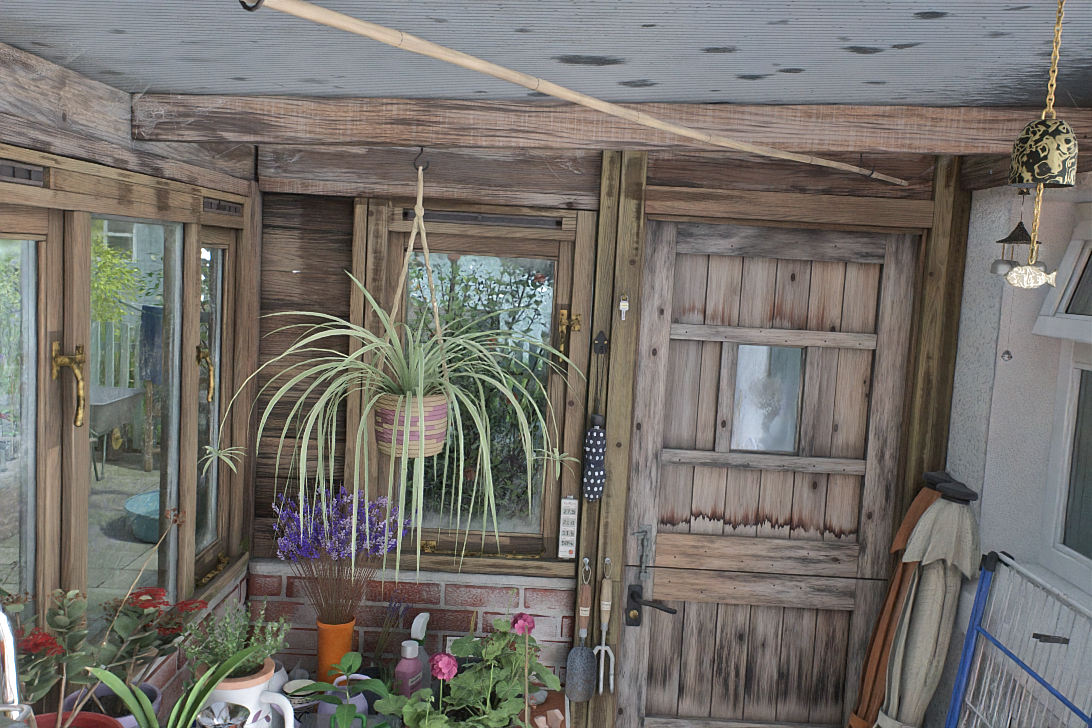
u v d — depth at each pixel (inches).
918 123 75.87
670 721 113.17
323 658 99.47
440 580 110.86
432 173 106.95
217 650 57.78
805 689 113.86
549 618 111.13
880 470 110.35
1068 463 96.47
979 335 102.32
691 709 114.06
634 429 109.81
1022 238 74.75
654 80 66.97
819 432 110.90
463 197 106.47
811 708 114.07
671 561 111.33
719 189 104.93
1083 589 92.01
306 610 110.95
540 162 106.86
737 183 105.82
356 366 73.62
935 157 105.68
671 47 56.74
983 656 97.64
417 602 110.95
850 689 112.83
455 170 106.92
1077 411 96.46
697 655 113.43
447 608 111.16
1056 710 78.69
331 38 55.91
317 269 108.76
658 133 75.89
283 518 94.85
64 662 50.72
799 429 110.74
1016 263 75.81
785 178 105.75
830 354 110.04
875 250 107.95
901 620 100.12
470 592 110.80
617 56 59.40
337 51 59.37
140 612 56.40
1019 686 89.30
